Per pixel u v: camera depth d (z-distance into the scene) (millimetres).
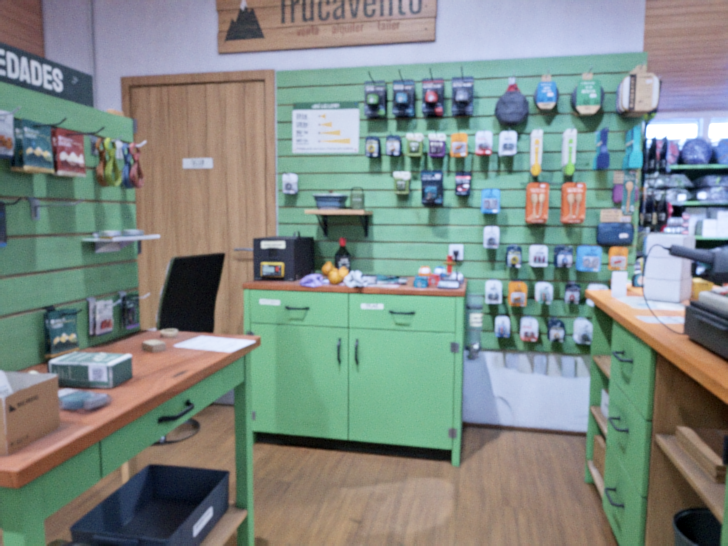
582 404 3029
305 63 3157
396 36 3011
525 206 2965
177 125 3363
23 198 1427
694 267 1560
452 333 2603
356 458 2745
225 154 3317
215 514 1729
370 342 2690
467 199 3025
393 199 3111
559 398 3051
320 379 2765
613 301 2129
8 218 1369
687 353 1319
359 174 3137
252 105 3249
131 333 1865
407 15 2987
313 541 2044
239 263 3371
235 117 3279
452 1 2954
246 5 3169
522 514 2238
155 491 1884
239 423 1806
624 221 2836
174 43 3312
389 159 3092
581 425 3041
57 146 1469
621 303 2081
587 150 2871
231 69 3254
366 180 3132
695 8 3590
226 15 3201
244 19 3180
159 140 3398
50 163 1411
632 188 2755
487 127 2964
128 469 1907
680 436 1484
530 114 2923
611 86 2815
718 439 1432
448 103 2994
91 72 3421
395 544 2028
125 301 1805
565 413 3053
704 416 1548
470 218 3032
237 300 3399
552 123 2893
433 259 3111
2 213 1329
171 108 3360
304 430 2813
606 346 2431
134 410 1161
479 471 2614
